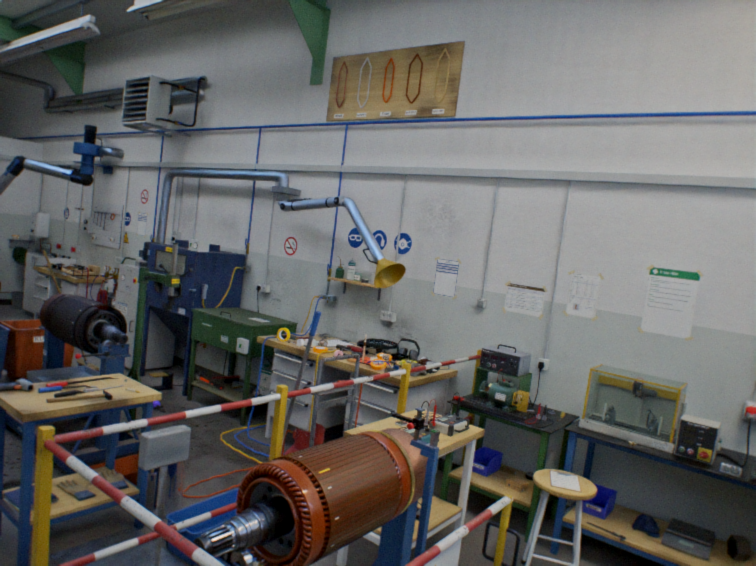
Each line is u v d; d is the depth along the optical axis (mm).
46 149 9082
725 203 3362
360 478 1913
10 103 10077
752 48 3274
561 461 3864
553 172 3952
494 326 4278
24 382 2847
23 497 2608
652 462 3594
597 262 3823
